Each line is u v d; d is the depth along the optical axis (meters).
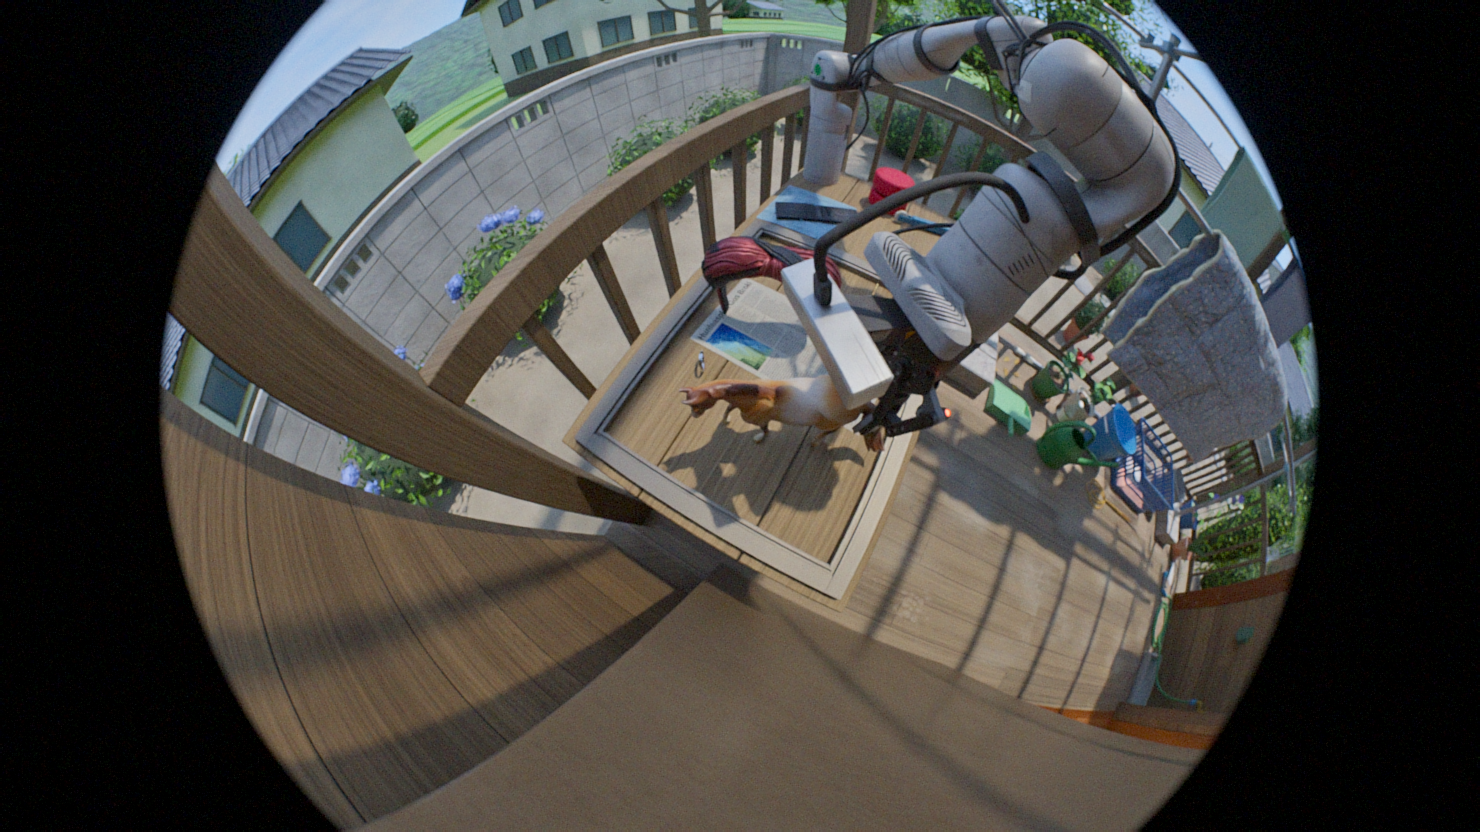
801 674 0.276
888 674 0.413
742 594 0.620
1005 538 0.962
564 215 0.322
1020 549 0.937
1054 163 0.083
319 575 0.084
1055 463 1.012
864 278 0.530
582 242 0.347
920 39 0.206
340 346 0.120
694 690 0.158
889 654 0.642
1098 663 0.613
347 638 0.074
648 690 0.133
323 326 0.099
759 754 0.110
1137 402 1.649
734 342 0.476
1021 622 0.814
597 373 1.781
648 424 0.429
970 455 1.102
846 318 0.165
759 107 0.473
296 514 0.091
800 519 0.379
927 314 0.152
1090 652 0.659
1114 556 0.834
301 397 0.091
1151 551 0.775
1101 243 0.630
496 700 0.151
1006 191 0.100
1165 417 0.464
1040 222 0.104
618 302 0.482
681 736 0.104
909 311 0.162
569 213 0.323
